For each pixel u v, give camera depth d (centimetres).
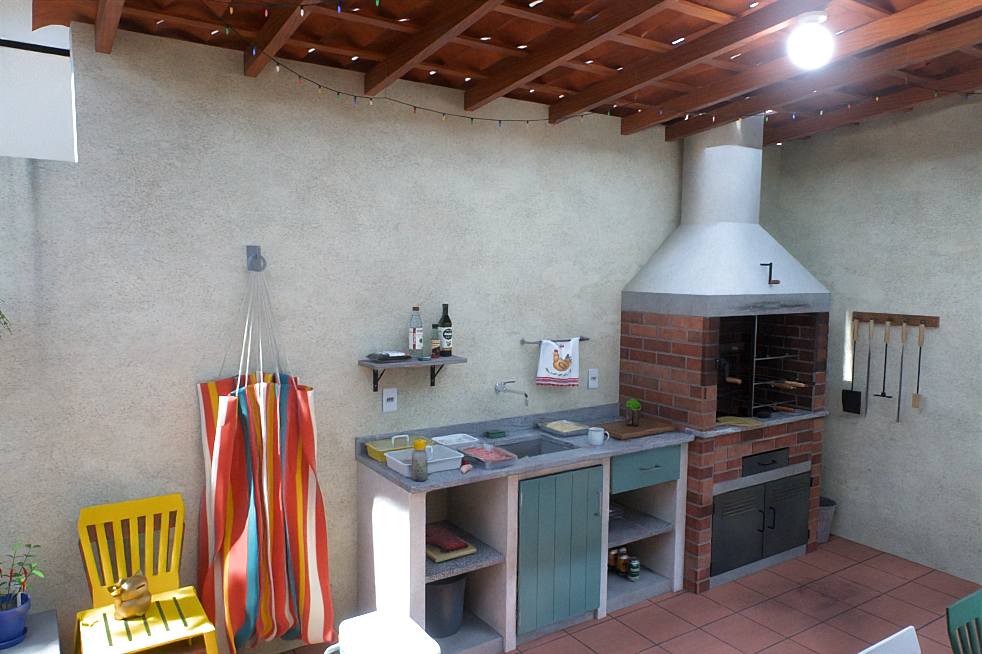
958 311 413.6
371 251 337.5
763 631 353.3
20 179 259.0
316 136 318.2
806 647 339.4
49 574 274.5
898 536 447.6
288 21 248.8
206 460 297.1
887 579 415.0
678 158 448.8
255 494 299.3
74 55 265.2
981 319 403.9
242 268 305.0
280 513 304.1
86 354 275.1
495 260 377.5
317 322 325.5
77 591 280.3
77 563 279.4
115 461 283.8
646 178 434.6
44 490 271.2
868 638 348.4
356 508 344.2
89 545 270.1
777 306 410.4
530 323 394.0
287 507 310.5
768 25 273.3
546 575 338.1
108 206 275.2
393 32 298.1
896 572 424.8
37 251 263.6
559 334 406.3
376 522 324.7
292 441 312.7
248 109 301.1
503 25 295.2
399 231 344.8
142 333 285.4
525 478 328.6
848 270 467.5
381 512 319.5
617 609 372.6
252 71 294.5
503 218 378.2
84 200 270.6
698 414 384.5
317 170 319.7
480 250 371.7
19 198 259.3
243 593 298.5
